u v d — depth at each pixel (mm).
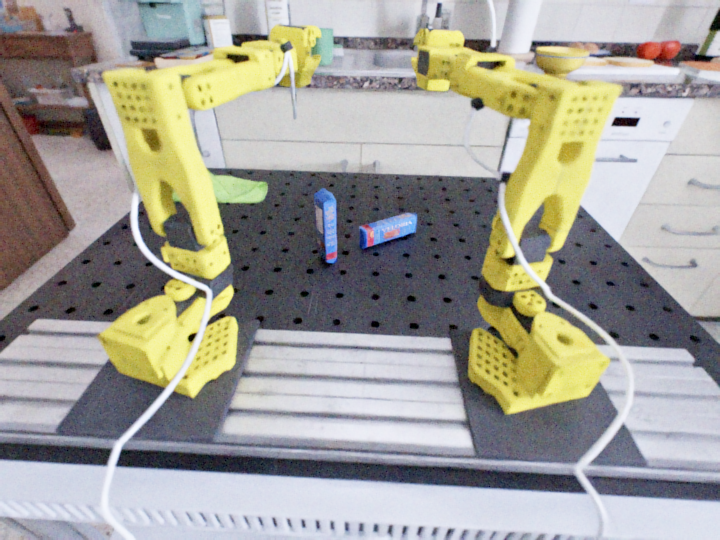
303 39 424
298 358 367
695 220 1113
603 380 352
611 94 244
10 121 1601
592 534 285
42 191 1736
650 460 296
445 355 382
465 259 583
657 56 1246
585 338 296
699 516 296
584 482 260
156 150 281
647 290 527
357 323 463
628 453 289
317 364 361
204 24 1143
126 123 270
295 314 475
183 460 323
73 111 3358
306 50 429
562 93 236
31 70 3160
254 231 642
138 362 295
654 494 307
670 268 1170
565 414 315
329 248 549
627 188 1048
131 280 526
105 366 348
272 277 537
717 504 304
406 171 1046
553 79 296
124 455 325
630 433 302
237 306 485
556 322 307
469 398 326
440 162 1027
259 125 980
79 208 2161
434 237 636
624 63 977
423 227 664
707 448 299
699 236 1146
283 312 477
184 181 285
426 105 937
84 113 2705
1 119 1531
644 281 544
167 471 318
